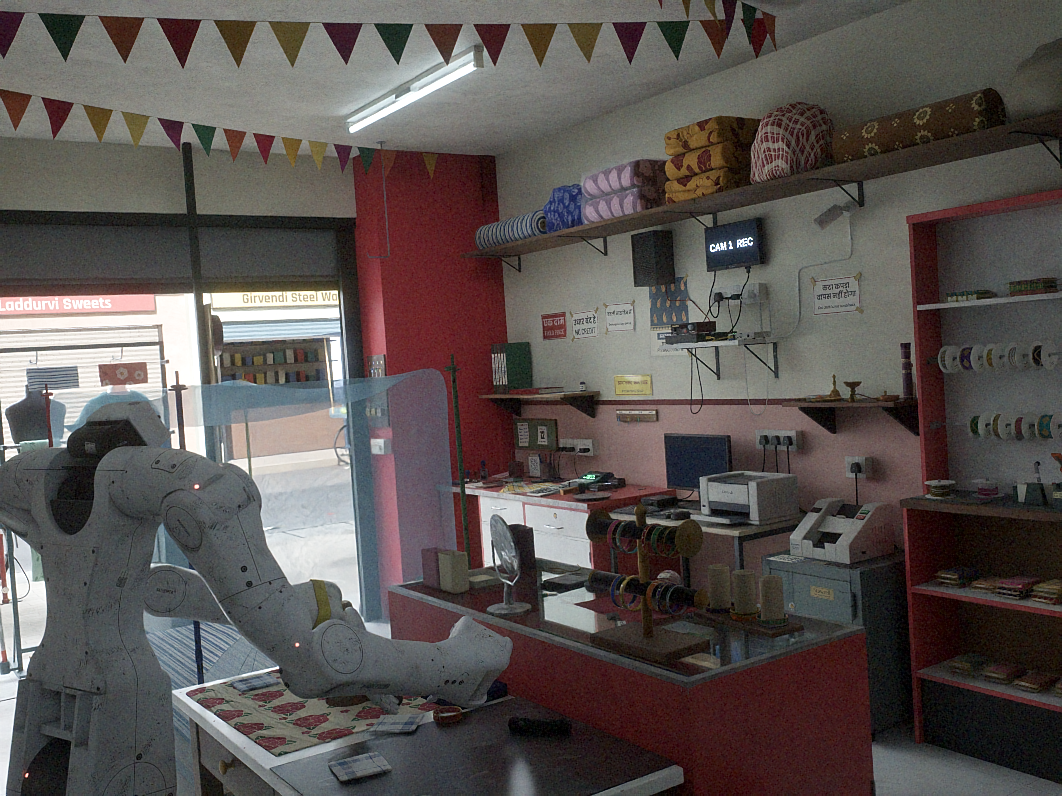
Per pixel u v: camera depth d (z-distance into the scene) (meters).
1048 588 3.419
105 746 1.426
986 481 3.669
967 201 3.776
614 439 5.571
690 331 4.672
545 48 3.679
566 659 2.174
